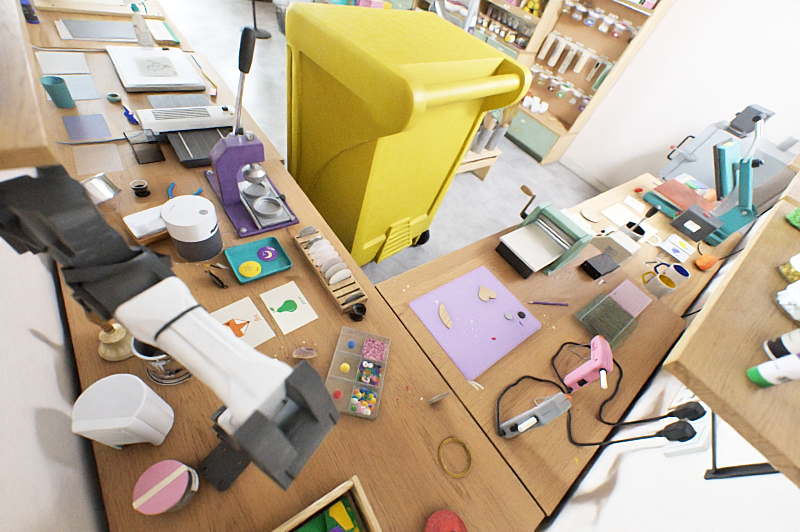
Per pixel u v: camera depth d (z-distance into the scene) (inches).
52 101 45.20
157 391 25.42
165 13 73.45
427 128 53.29
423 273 40.48
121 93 50.27
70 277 12.67
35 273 26.45
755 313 19.34
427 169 63.76
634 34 119.08
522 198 125.87
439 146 60.45
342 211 60.37
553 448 30.27
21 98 12.28
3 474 14.91
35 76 13.96
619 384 36.91
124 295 12.94
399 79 36.92
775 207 33.44
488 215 112.76
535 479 28.13
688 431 23.20
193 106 50.12
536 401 32.96
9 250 23.95
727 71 104.62
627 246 53.12
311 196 66.39
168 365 24.03
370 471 25.49
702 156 96.22
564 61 137.46
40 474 17.26
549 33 140.51
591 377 32.09
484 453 28.47
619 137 133.80
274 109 123.02
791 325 19.46
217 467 23.00
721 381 15.04
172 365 24.29
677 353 15.80
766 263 23.90
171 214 29.83
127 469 22.08
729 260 68.16
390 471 25.83
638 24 117.30
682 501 19.15
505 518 25.70
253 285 33.52
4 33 14.74
